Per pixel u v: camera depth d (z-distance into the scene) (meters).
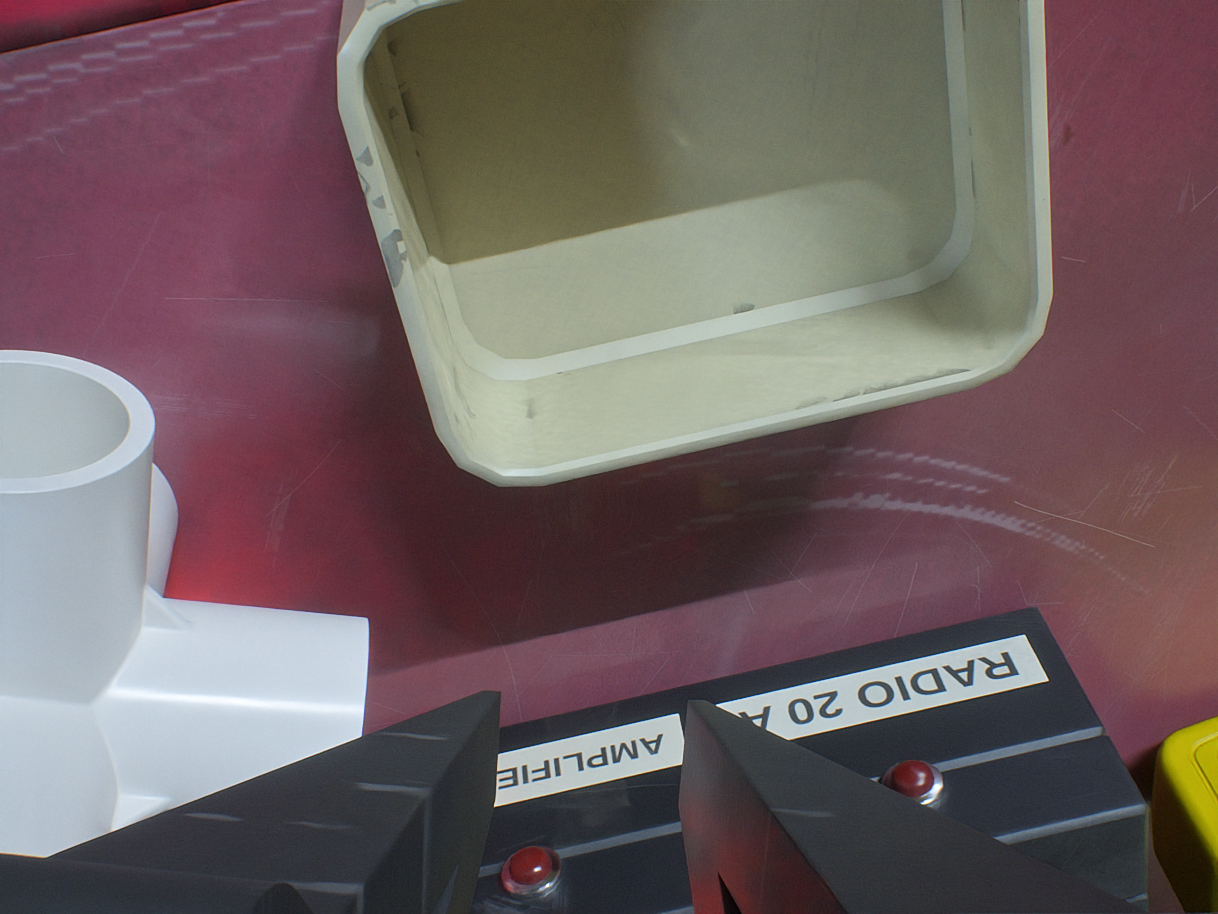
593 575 0.256
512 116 0.209
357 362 0.229
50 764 0.175
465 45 0.203
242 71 0.204
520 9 0.201
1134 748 0.295
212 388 0.228
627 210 0.218
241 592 0.249
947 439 0.250
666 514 0.251
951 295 0.225
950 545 0.262
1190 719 0.293
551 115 0.209
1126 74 0.220
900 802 0.104
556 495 0.247
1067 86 0.220
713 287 0.227
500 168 0.212
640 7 0.203
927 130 0.218
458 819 0.114
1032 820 0.232
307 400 0.231
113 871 0.065
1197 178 0.231
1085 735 0.245
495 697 0.129
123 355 0.224
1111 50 0.218
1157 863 0.314
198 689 0.191
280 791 0.098
